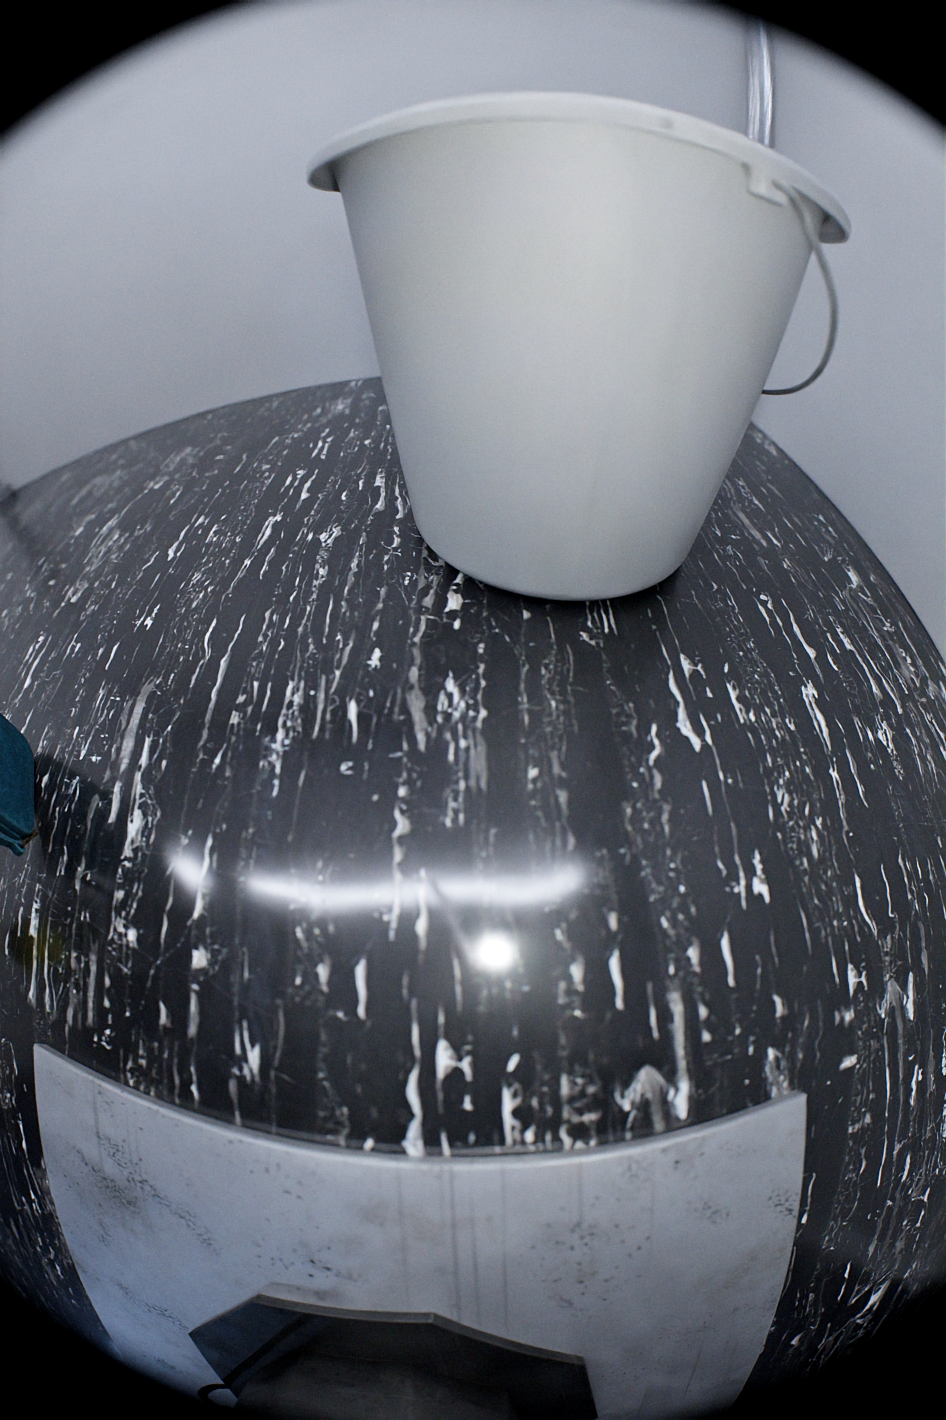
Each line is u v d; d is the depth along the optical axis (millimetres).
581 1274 81
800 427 423
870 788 214
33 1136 86
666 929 184
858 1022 142
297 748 238
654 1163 114
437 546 296
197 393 560
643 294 116
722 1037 152
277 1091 142
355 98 177
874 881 183
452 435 204
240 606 302
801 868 193
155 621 299
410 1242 95
